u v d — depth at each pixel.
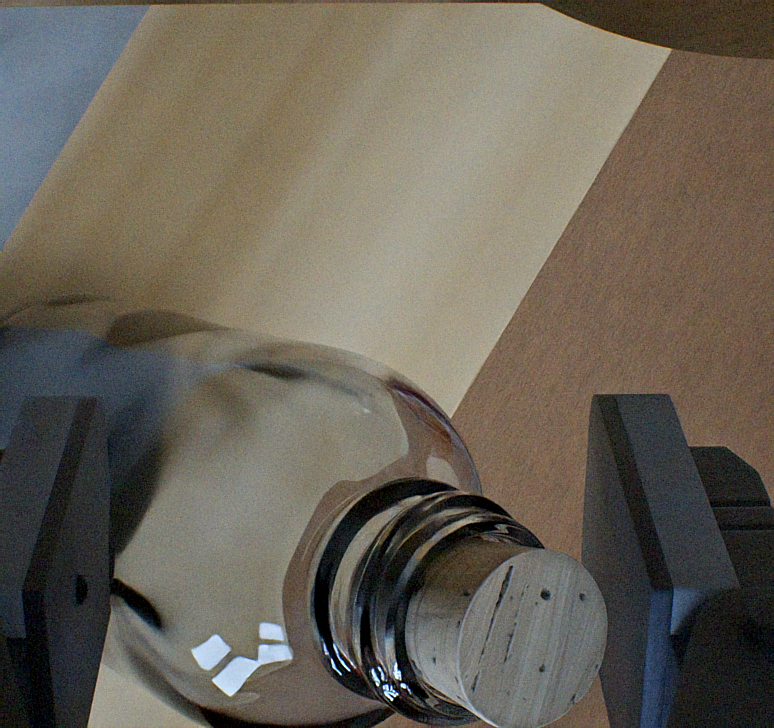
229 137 0.240
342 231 0.251
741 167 1.290
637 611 0.141
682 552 0.139
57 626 0.139
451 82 0.257
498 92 0.262
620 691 0.149
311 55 0.245
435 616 0.147
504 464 1.208
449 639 0.145
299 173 0.246
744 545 0.148
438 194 0.259
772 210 1.311
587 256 1.225
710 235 1.281
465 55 0.258
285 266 0.247
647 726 0.139
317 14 0.245
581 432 1.240
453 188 0.260
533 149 0.266
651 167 1.245
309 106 0.246
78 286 0.231
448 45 0.256
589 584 0.150
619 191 1.233
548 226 0.270
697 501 0.146
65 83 0.227
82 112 0.228
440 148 0.258
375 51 0.250
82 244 0.231
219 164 0.240
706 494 0.156
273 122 0.243
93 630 0.159
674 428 0.158
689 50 0.112
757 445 1.330
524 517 1.223
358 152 0.251
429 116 0.256
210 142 0.239
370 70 0.250
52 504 0.145
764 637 0.125
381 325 0.256
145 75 0.233
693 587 0.134
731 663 0.123
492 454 1.202
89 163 0.230
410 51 0.253
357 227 0.252
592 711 1.276
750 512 0.153
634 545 0.142
